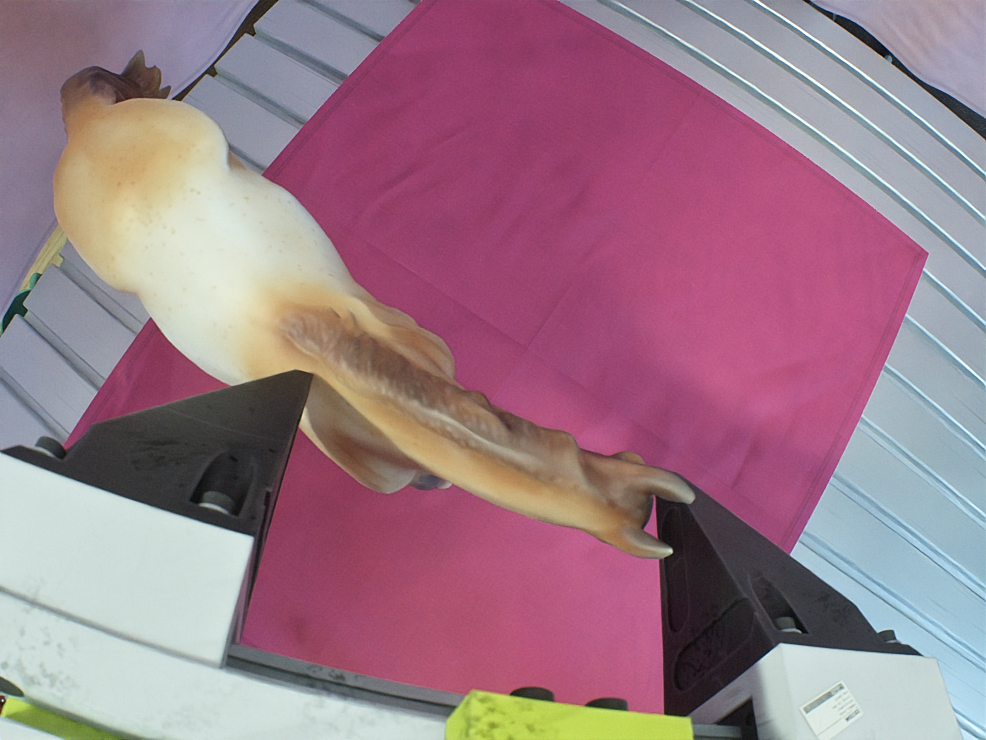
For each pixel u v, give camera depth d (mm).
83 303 471
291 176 498
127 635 75
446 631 440
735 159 520
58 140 429
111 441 102
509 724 73
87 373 473
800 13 560
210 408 124
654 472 143
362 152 504
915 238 519
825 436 479
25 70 360
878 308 502
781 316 496
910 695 106
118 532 85
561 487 136
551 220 501
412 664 434
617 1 548
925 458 480
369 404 150
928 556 466
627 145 517
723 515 154
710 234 505
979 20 462
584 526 142
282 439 123
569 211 503
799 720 97
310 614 437
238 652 94
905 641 451
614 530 142
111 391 459
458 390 144
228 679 75
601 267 495
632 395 478
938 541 468
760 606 120
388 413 148
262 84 514
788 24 560
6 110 366
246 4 518
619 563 454
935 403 490
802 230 511
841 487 485
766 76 541
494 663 437
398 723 79
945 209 527
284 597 438
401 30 529
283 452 119
